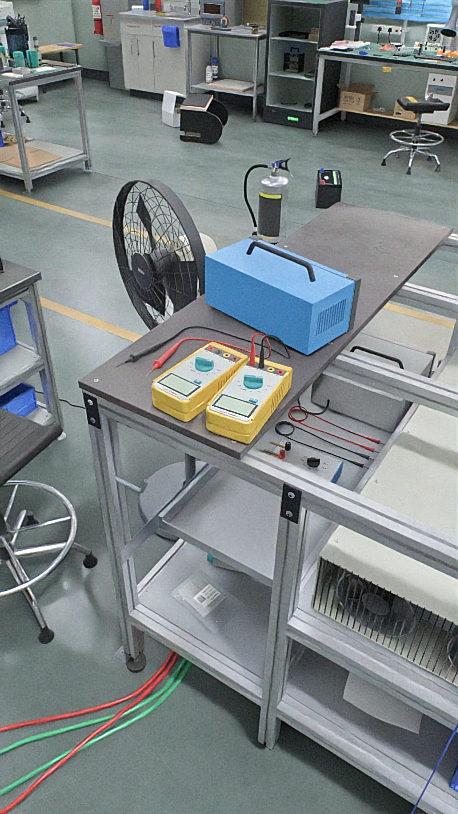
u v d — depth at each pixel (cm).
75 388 288.0
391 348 202.3
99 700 174.1
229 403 107.0
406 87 621.4
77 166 540.0
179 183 509.7
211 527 158.9
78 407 277.0
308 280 127.3
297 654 155.7
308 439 186.2
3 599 199.1
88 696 174.9
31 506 230.5
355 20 584.4
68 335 324.0
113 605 198.0
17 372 225.8
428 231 179.9
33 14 744.1
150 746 164.6
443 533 93.8
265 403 107.2
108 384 119.2
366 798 155.7
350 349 201.5
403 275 157.5
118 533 143.8
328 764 161.8
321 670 151.3
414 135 538.9
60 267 386.0
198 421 110.9
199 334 133.9
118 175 523.1
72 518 194.1
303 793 156.4
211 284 138.7
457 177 531.3
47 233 426.5
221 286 136.6
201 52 700.8
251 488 169.9
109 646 186.9
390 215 189.1
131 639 170.7
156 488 233.4
